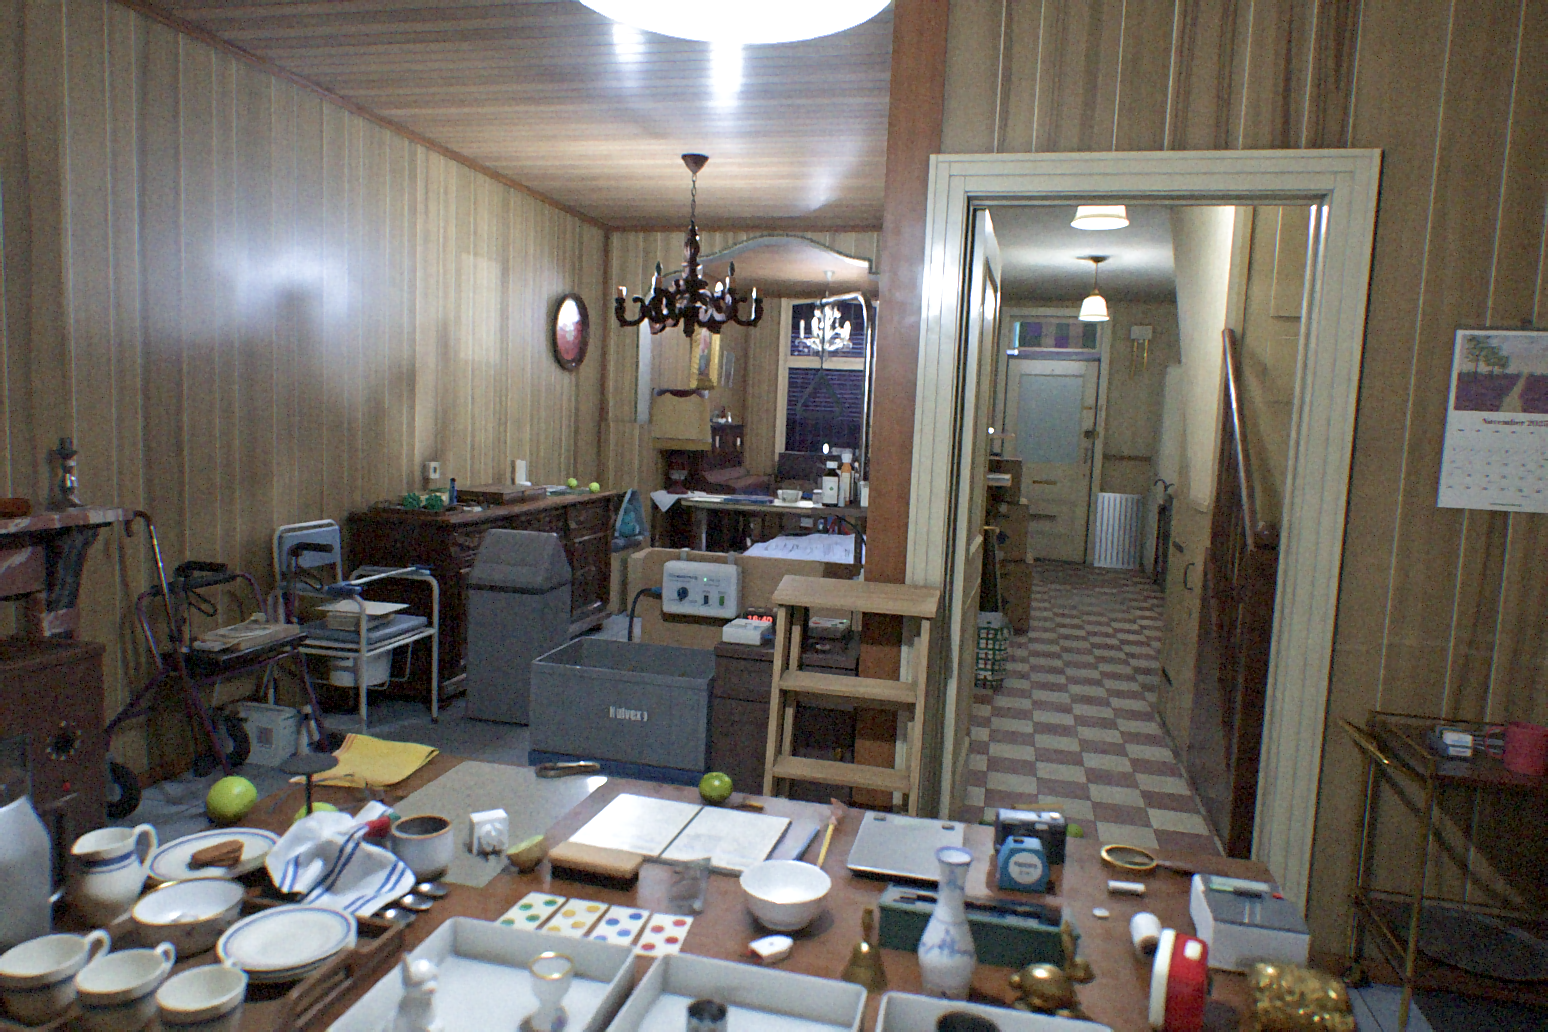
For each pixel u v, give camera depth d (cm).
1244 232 406.5
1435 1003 260.7
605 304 733.7
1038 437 1060.7
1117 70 264.5
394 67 394.8
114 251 336.5
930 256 277.4
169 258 358.3
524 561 449.5
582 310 691.1
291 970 111.0
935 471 283.2
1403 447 256.9
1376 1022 251.1
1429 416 255.0
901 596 278.5
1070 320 1050.7
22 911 108.3
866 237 687.4
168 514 365.2
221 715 382.6
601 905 135.1
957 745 332.7
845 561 484.5
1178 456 502.2
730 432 970.0
